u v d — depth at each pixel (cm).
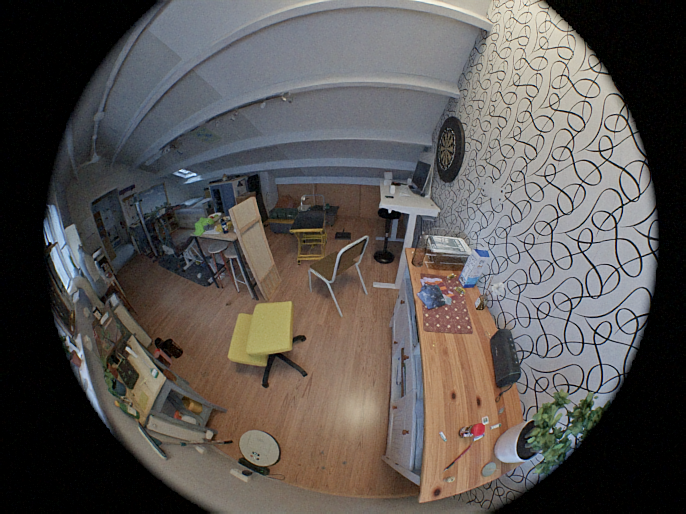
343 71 109.7
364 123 191.5
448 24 41.0
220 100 123.2
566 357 16.7
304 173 383.1
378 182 378.2
